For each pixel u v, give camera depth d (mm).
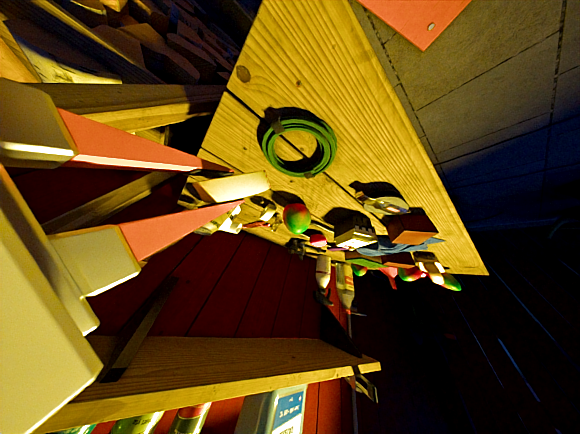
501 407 816
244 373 257
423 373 945
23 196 297
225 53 497
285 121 152
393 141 163
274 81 136
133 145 55
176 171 80
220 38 531
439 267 410
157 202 444
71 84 139
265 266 577
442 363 1031
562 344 825
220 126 189
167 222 60
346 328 698
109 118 153
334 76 125
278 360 329
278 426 276
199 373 232
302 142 186
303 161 213
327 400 488
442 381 985
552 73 537
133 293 329
